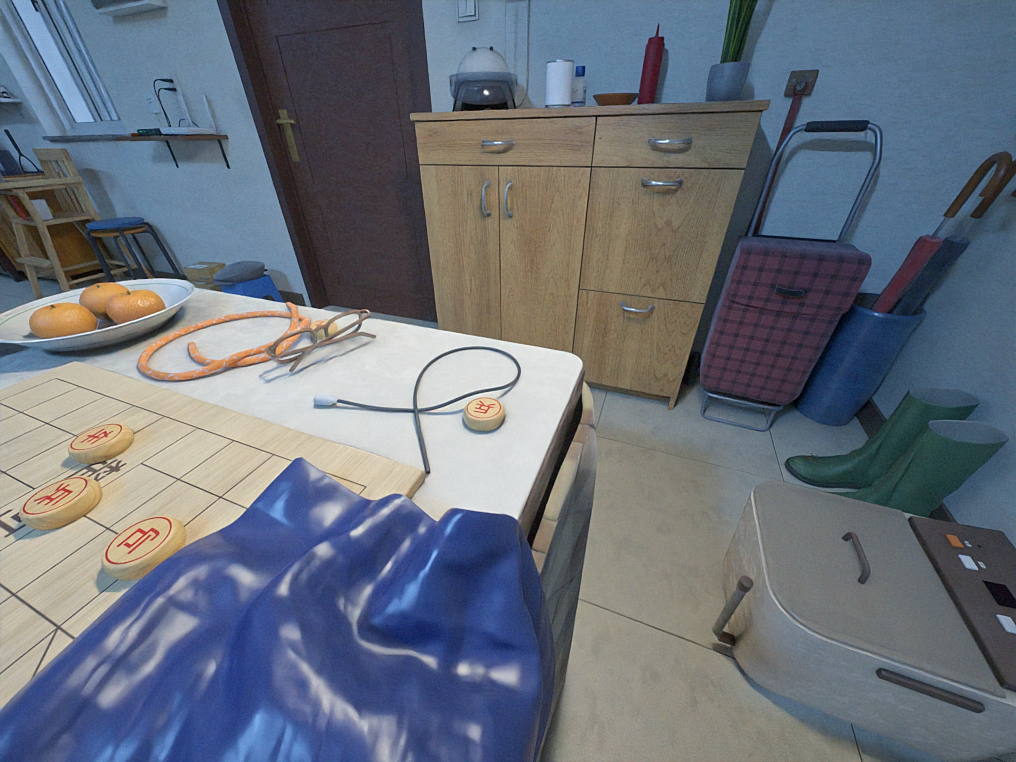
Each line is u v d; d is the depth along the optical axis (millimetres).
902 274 1111
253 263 2178
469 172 1315
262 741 137
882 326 1196
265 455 308
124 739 145
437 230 1475
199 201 2358
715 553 1009
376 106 1722
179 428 338
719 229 1127
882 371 1273
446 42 1432
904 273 1106
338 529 239
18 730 138
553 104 1142
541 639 241
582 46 1291
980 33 981
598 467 1271
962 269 1125
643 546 1030
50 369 452
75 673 153
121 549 224
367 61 1638
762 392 1336
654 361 1419
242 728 140
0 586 221
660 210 1159
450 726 154
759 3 1095
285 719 141
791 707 740
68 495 259
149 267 2781
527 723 173
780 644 662
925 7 992
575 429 519
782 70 1146
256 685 148
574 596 540
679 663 804
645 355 1420
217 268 2444
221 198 2276
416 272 2110
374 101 1714
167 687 158
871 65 1076
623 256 1268
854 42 1066
